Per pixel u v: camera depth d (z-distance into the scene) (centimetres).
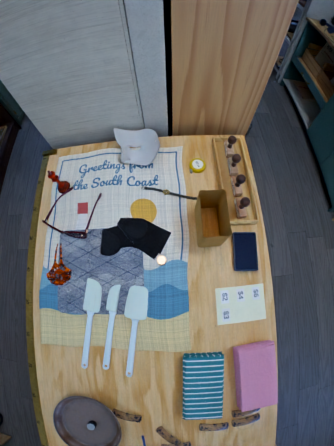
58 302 55.2
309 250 148.2
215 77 51.0
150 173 66.4
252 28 36.0
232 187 63.2
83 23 33.1
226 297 55.6
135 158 67.6
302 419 110.6
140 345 52.3
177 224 61.6
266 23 34.2
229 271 57.7
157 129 71.6
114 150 69.1
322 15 113.6
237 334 52.8
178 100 59.3
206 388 45.1
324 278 141.7
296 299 138.4
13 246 152.6
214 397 44.4
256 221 59.1
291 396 117.5
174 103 60.4
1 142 167.1
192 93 56.7
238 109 63.0
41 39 34.2
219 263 58.4
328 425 106.0
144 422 45.9
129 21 34.4
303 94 180.3
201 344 52.3
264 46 40.3
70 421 44.6
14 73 40.8
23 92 47.5
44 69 42.4
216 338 52.7
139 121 67.1
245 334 52.7
